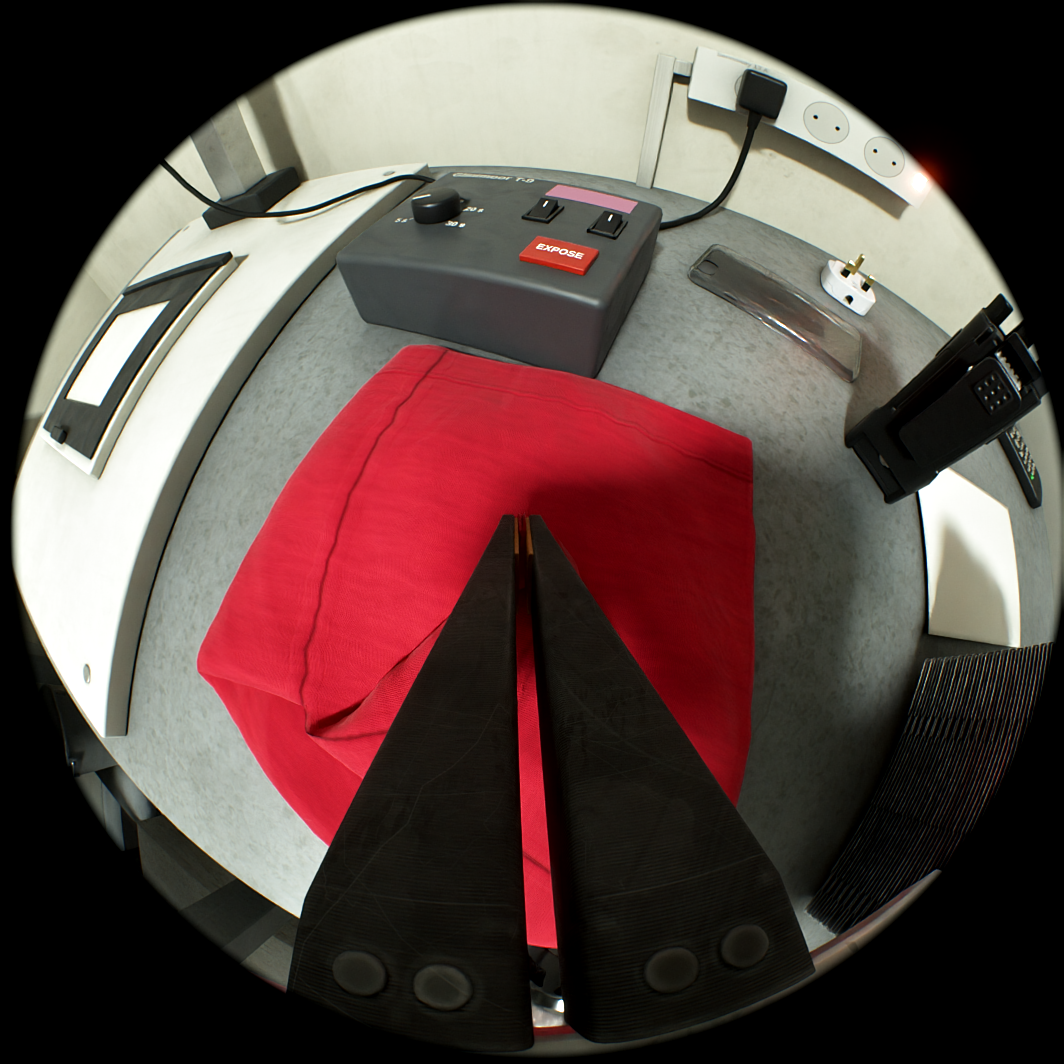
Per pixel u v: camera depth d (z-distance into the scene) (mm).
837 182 180
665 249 228
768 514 164
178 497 160
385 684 116
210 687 134
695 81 136
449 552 129
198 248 239
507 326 163
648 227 155
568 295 135
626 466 155
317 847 114
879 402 191
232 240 230
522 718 99
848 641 144
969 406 83
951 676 105
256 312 183
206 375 167
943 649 139
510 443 147
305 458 144
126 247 331
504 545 95
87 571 127
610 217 147
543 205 152
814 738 131
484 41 140
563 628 61
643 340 195
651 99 175
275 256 206
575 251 138
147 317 184
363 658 129
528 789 93
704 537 153
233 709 123
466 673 50
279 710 125
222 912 123
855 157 132
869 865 83
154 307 188
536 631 75
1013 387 57
